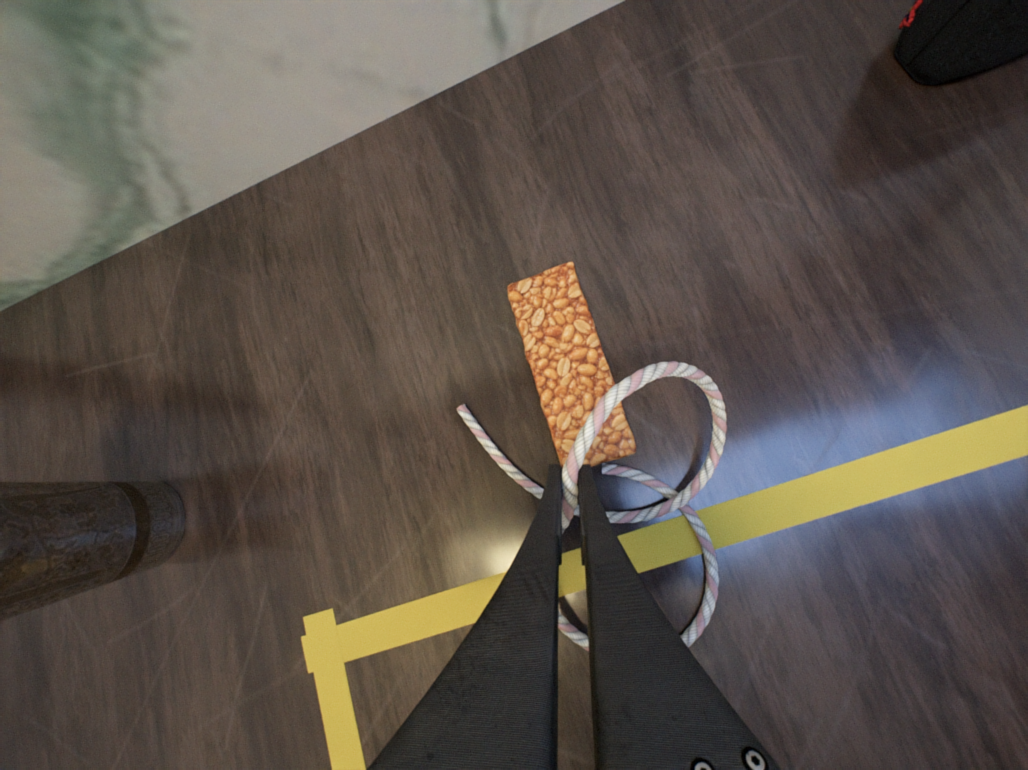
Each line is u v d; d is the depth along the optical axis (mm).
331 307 295
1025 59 227
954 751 192
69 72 223
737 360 235
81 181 280
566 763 224
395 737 87
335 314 294
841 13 251
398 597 256
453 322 274
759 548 220
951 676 196
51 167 265
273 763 257
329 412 283
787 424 226
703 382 184
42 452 330
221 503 290
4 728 300
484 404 262
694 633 215
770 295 237
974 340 214
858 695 203
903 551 207
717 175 253
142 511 268
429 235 287
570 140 276
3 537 202
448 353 272
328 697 255
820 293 232
